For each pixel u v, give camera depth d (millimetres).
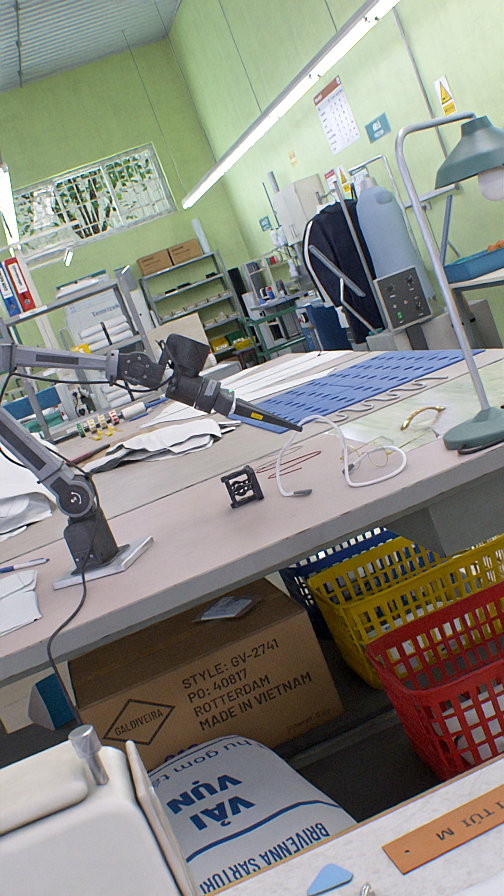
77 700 2374
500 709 1889
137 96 13104
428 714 2211
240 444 2490
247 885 878
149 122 13171
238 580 1471
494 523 1720
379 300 6976
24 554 2136
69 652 1485
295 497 1707
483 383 2086
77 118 12976
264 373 3999
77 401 7652
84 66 12924
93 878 541
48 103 12880
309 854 891
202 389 1668
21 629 1518
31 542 2226
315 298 8896
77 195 13126
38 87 12833
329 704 2453
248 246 13447
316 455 1997
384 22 7012
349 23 5848
